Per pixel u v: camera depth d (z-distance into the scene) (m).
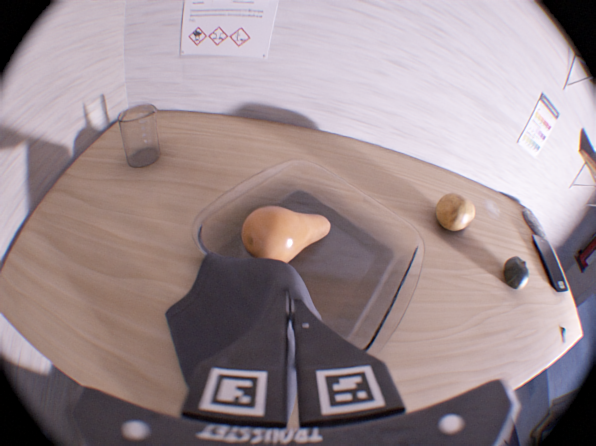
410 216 0.405
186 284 0.245
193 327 0.209
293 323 0.113
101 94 0.370
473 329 0.266
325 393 0.058
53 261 0.201
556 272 0.391
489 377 0.210
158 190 0.328
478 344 0.248
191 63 0.432
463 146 0.538
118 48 0.350
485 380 0.207
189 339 0.197
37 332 0.132
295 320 0.103
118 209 0.287
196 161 0.390
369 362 0.070
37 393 0.153
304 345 0.083
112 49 0.331
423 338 0.251
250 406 0.052
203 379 0.061
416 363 0.227
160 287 0.234
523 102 0.381
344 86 0.473
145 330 0.197
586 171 0.431
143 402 0.146
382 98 0.483
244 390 0.058
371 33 0.370
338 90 0.482
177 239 0.281
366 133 0.557
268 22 0.366
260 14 0.351
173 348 0.195
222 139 0.450
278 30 0.383
